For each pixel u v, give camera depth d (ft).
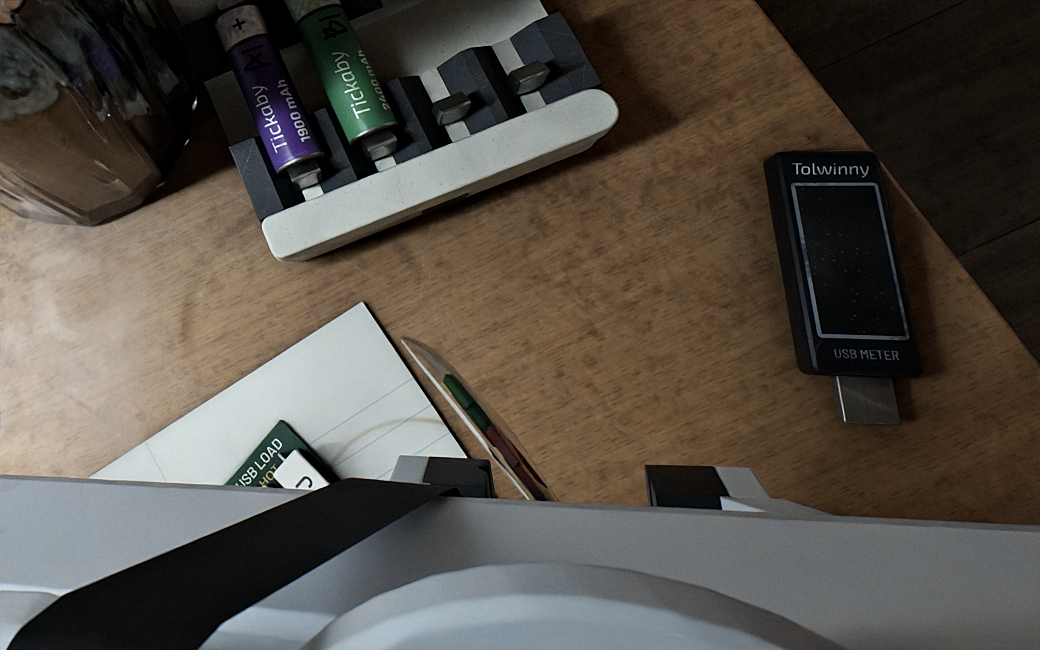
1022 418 0.812
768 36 0.952
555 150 0.886
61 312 1.033
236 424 0.951
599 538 0.356
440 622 0.226
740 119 0.935
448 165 0.901
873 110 3.117
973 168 3.001
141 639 0.230
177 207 1.039
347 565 0.351
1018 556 0.317
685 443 0.863
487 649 0.221
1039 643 0.269
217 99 1.025
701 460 0.856
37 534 0.403
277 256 0.914
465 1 0.995
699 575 0.322
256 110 0.948
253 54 0.958
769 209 0.905
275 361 0.960
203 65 0.997
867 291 0.832
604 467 0.872
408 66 0.988
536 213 0.952
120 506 0.426
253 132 1.005
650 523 0.365
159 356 0.995
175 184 1.047
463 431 0.907
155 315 1.009
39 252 1.060
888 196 0.885
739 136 0.930
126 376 0.996
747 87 0.942
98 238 1.049
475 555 0.350
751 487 0.473
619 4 0.996
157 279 1.020
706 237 0.910
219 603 0.251
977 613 0.286
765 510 0.440
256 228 1.012
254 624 0.324
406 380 0.927
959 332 0.841
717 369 0.875
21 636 0.238
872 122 3.107
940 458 0.816
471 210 0.967
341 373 0.942
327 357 0.950
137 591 0.260
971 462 0.811
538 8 0.975
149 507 0.422
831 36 3.215
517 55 0.946
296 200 0.945
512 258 0.944
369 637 0.232
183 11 1.000
